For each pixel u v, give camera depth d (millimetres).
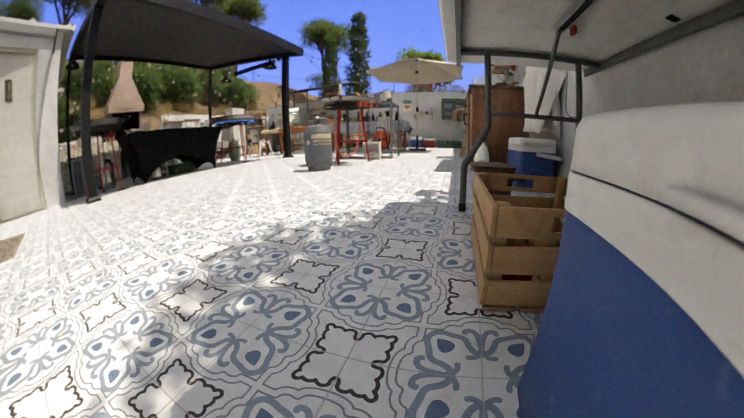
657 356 58
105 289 330
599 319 118
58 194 1206
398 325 394
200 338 305
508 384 260
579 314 145
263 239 744
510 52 818
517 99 2044
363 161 3378
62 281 262
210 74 4994
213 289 451
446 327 385
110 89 3682
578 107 808
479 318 402
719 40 172
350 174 2157
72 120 2221
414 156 4180
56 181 1161
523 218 359
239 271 540
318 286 505
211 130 3401
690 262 53
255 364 283
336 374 288
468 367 298
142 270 463
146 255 548
